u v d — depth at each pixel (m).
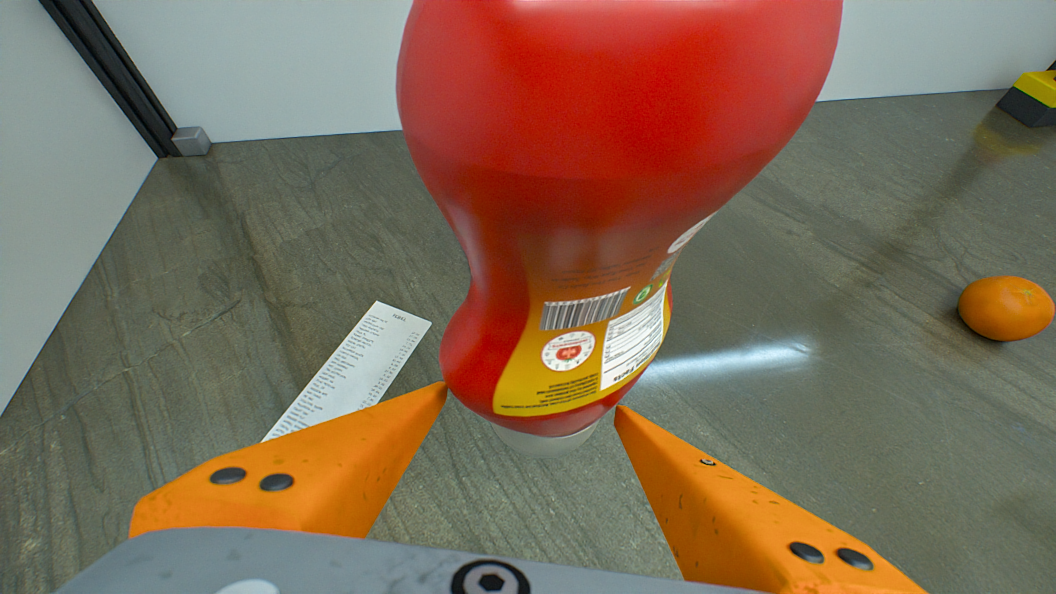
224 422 0.360
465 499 0.328
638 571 0.302
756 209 0.540
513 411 0.136
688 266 0.478
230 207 0.521
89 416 0.361
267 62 0.535
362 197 0.538
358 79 0.567
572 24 0.055
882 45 0.648
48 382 0.379
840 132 0.652
